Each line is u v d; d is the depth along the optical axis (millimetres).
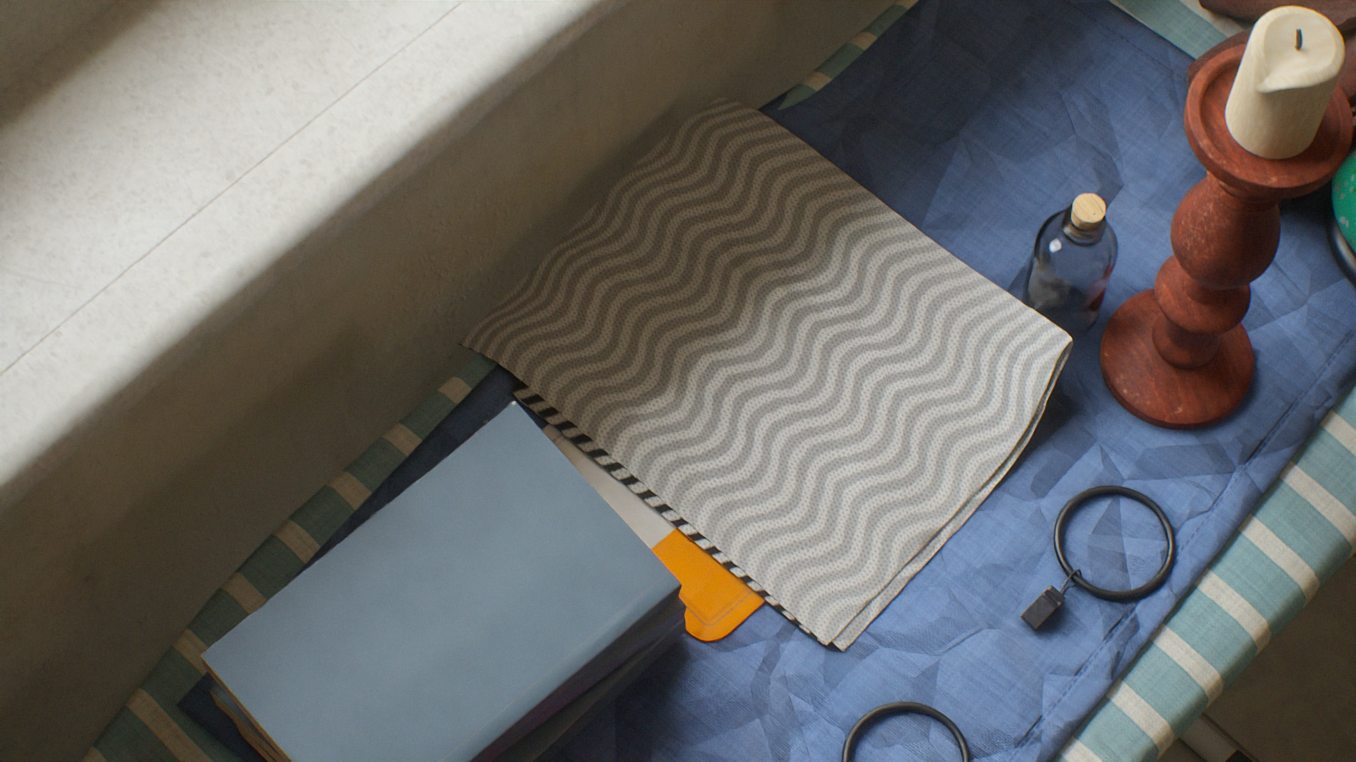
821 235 1334
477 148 1267
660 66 1357
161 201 1116
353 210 1126
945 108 1372
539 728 1198
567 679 1148
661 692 1230
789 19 1437
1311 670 2184
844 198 1341
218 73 1145
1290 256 1332
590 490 1177
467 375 1310
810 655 1238
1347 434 1290
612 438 1282
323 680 1138
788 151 1354
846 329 1309
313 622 1147
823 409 1288
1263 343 1310
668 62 1361
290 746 1127
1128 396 1287
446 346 1395
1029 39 1392
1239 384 1289
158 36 1154
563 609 1158
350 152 1126
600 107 1337
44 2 1121
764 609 1249
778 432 1283
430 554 1162
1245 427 1289
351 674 1140
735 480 1272
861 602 1244
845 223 1336
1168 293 1233
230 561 1374
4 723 1300
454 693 1141
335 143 1128
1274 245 1174
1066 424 1290
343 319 1284
